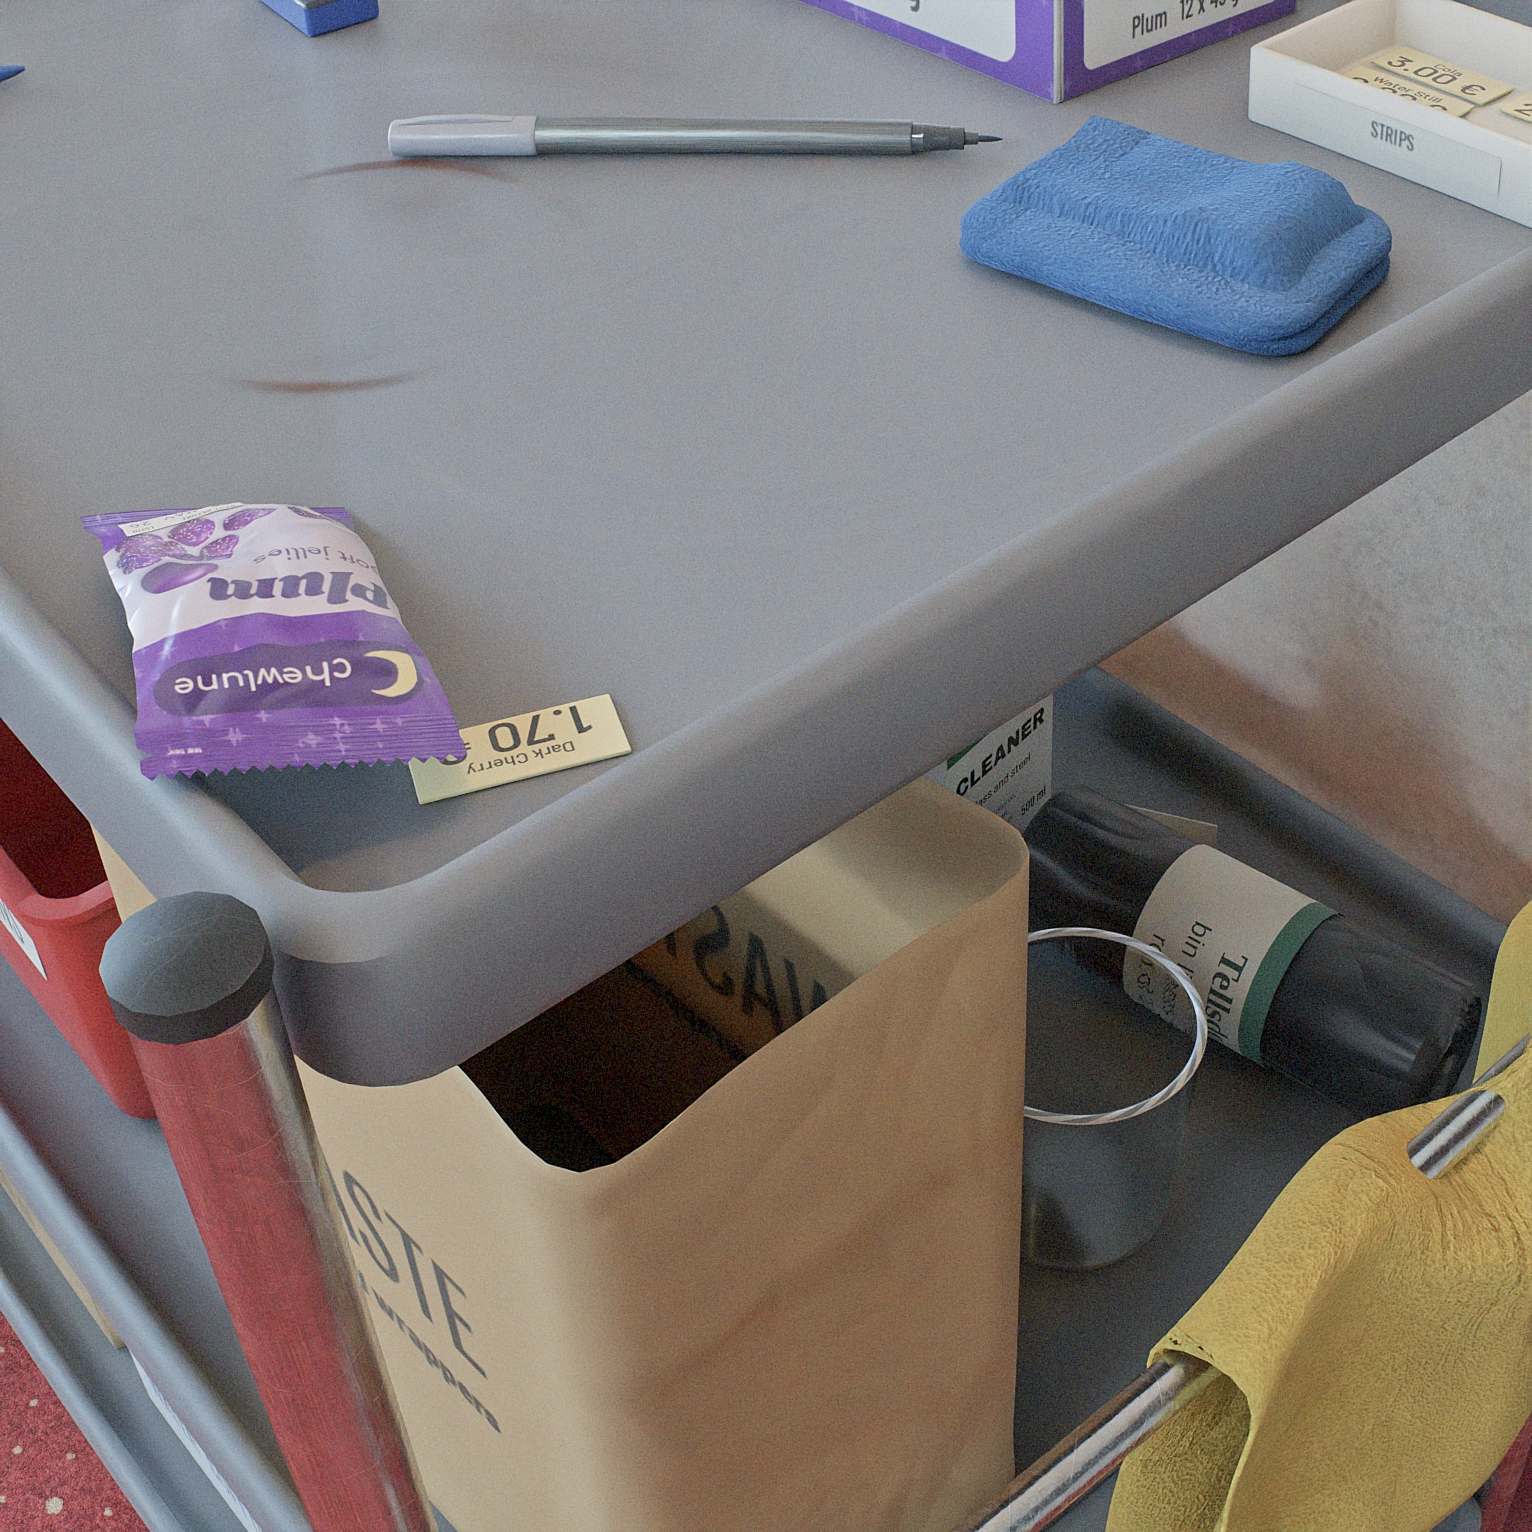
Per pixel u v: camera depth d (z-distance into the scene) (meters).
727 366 0.516
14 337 0.557
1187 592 0.449
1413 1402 0.558
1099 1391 0.721
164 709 0.385
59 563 0.474
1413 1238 0.513
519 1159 0.467
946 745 0.418
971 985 0.521
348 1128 0.568
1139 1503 0.553
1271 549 0.464
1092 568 0.423
